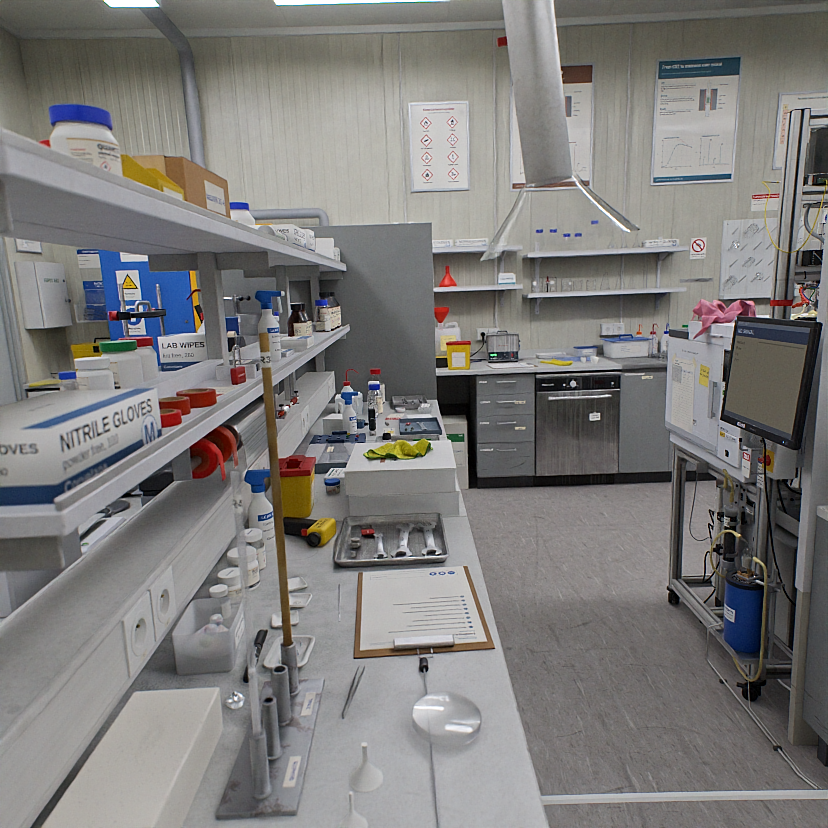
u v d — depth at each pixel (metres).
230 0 4.356
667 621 2.894
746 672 2.359
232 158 4.989
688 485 4.767
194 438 0.919
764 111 4.990
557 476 4.841
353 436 2.499
